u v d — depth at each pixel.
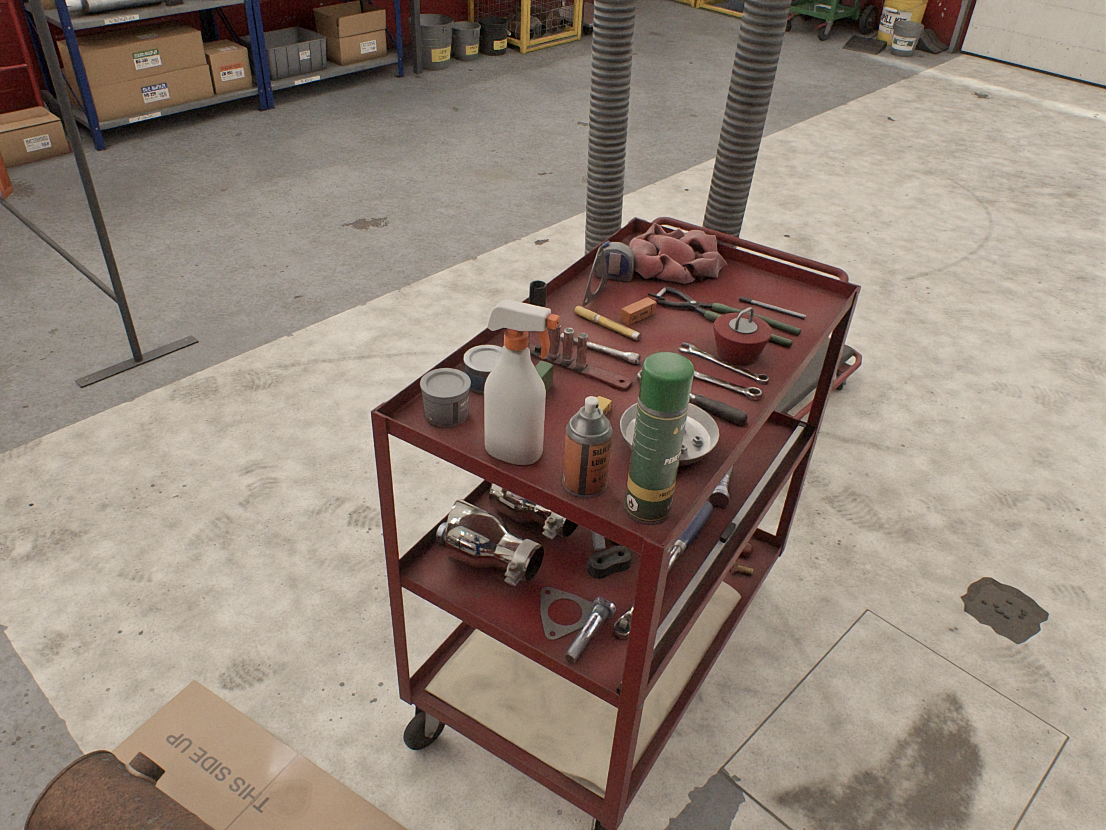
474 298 3.369
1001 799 1.854
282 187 4.077
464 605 1.554
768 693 2.038
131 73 4.294
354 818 1.762
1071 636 2.206
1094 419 2.925
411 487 2.532
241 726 1.910
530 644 1.494
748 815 1.807
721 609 1.990
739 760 1.899
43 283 3.325
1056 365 3.171
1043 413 2.939
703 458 1.351
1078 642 2.192
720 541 1.659
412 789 1.821
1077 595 2.314
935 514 2.534
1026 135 5.033
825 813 1.814
